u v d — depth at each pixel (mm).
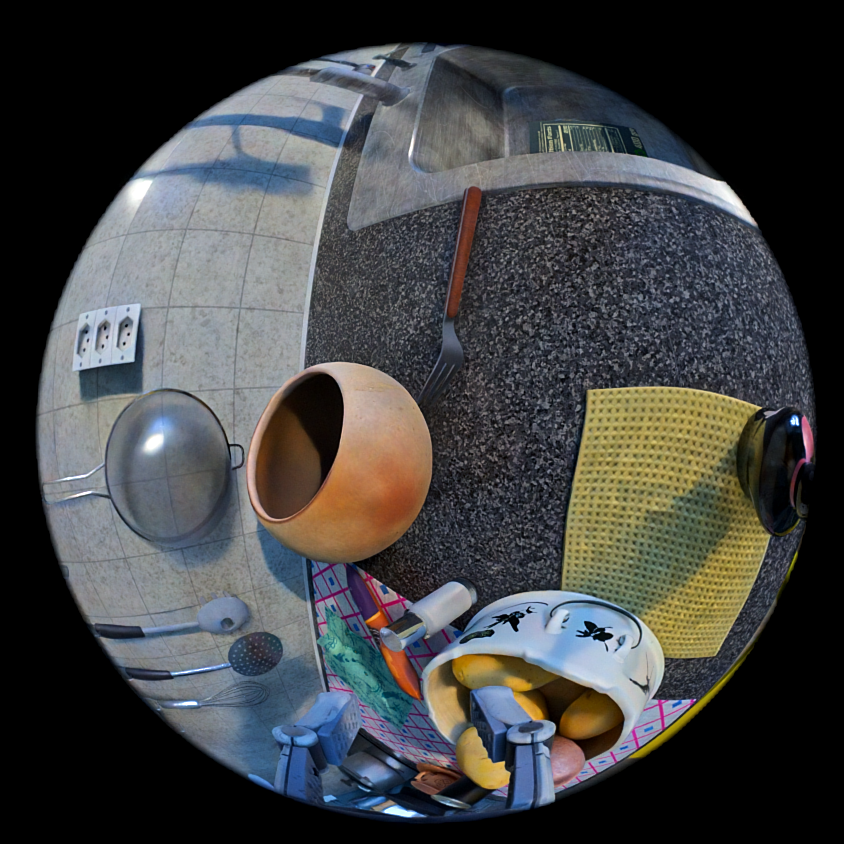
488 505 272
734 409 139
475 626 241
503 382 253
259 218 329
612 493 203
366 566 390
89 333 176
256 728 422
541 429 237
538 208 211
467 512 286
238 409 382
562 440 227
